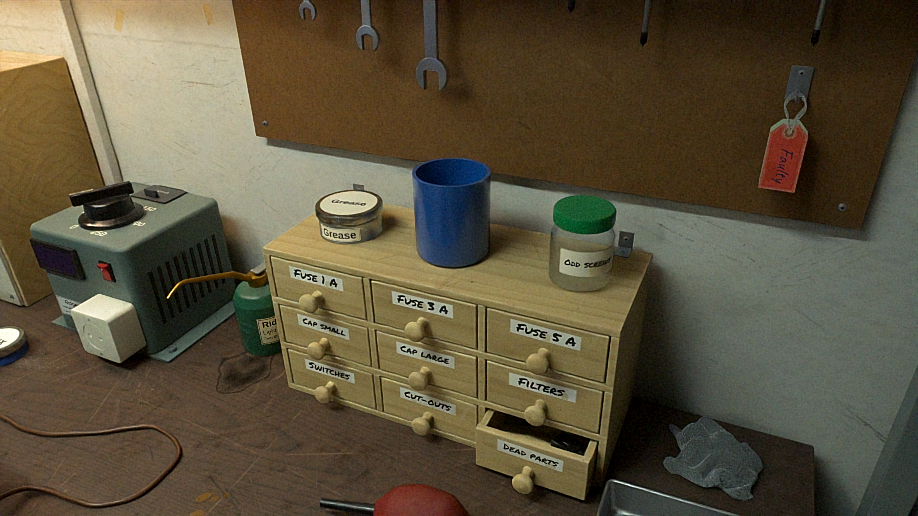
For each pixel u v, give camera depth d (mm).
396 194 828
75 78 956
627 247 702
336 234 716
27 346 892
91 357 875
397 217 780
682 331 747
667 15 589
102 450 728
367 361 732
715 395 767
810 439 742
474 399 688
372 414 772
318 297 708
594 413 628
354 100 773
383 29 714
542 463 646
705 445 678
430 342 677
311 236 740
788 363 710
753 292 690
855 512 761
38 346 899
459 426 717
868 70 544
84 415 778
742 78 587
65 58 970
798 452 711
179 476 694
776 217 644
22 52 992
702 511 610
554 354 616
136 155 1003
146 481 688
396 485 679
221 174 944
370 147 794
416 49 709
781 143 565
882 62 538
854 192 592
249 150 900
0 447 734
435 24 650
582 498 645
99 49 932
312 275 704
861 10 528
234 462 710
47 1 931
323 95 788
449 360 677
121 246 800
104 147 1002
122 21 888
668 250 708
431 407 722
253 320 844
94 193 842
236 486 681
